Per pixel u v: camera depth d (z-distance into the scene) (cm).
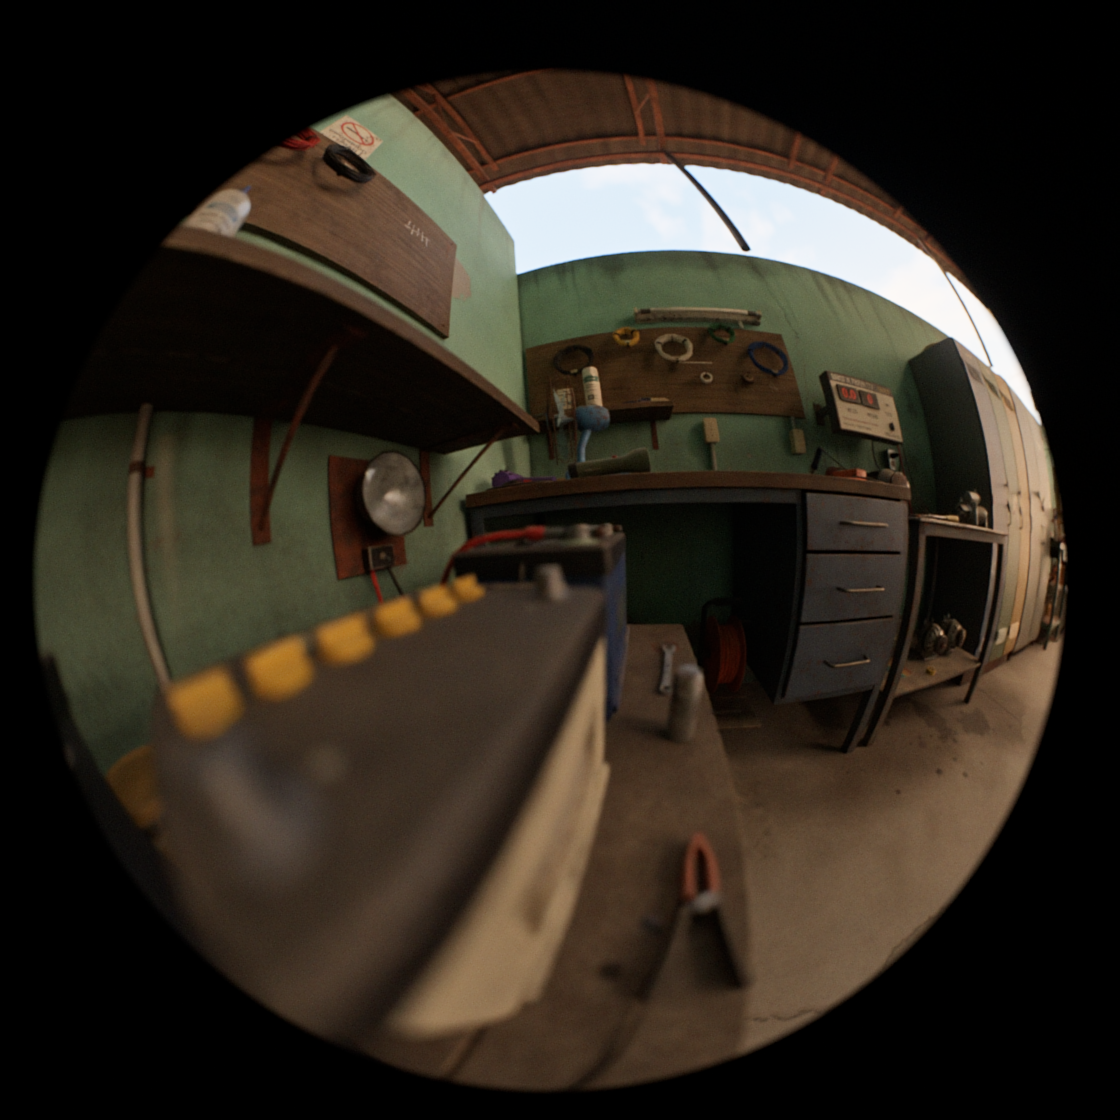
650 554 118.0
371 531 46.2
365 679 8.5
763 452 93.6
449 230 46.3
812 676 53.7
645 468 61.0
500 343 92.6
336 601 39.6
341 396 27.2
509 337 100.2
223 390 13.4
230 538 21.9
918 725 39.6
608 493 63.8
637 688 36.1
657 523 114.6
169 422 9.6
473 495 72.0
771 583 67.7
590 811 16.8
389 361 23.4
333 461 36.7
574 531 27.6
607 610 27.0
